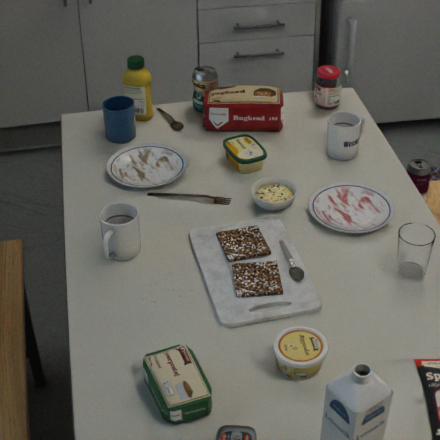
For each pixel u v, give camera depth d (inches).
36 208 123.22
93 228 70.89
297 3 126.86
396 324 60.98
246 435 51.72
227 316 61.40
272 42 130.13
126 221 68.33
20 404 69.79
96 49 125.79
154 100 132.73
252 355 58.76
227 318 61.23
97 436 52.95
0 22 120.35
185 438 52.82
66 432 89.37
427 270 65.86
